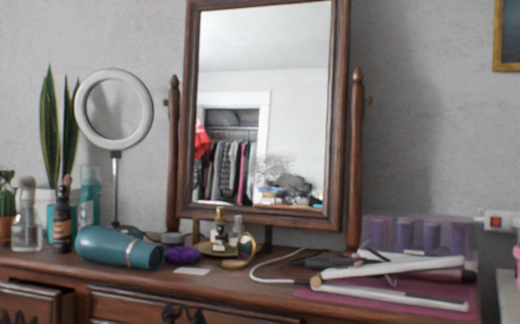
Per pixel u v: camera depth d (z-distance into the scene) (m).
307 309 0.923
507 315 0.871
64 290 1.398
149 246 1.107
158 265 1.130
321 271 1.073
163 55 1.615
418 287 1.019
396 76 1.338
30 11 1.828
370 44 1.362
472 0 1.262
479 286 1.048
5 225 1.422
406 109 1.331
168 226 1.463
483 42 1.255
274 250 1.336
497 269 1.183
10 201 1.443
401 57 1.332
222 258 1.239
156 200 1.641
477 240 1.273
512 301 0.947
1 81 1.893
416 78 1.319
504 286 1.043
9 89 1.878
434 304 0.887
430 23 1.302
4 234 1.426
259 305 0.963
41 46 1.812
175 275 1.082
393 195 1.350
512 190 1.239
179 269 1.127
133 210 1.678
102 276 1.102
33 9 1.822
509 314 0.876
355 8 1.375
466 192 1.280
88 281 1.150
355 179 1.252
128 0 1.661
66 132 1.653
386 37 1.345
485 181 1.262
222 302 1.019
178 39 1.592
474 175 1.272
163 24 1.612
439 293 0.981
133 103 1.665
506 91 1.238
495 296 1.261
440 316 0.855
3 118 1.895
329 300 0.928
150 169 1.647
